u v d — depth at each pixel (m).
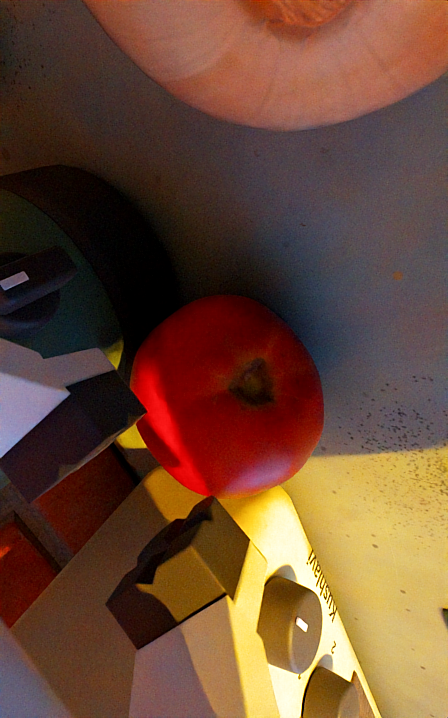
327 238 0.120
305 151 0.110
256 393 0.115
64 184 0.138
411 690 0.231
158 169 0.138
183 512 0.177
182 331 0.112
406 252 0.110
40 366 0.054
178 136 0.128
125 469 0.278
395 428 0.142
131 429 0.244
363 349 0.133
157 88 0.123
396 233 0.109
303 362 0.120
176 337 0.112
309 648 0.144
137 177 0.144
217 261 0.145
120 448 0.266
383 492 0.162
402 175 0.101
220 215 0.135
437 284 0.110
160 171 0.138
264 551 0.155
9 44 0.143
